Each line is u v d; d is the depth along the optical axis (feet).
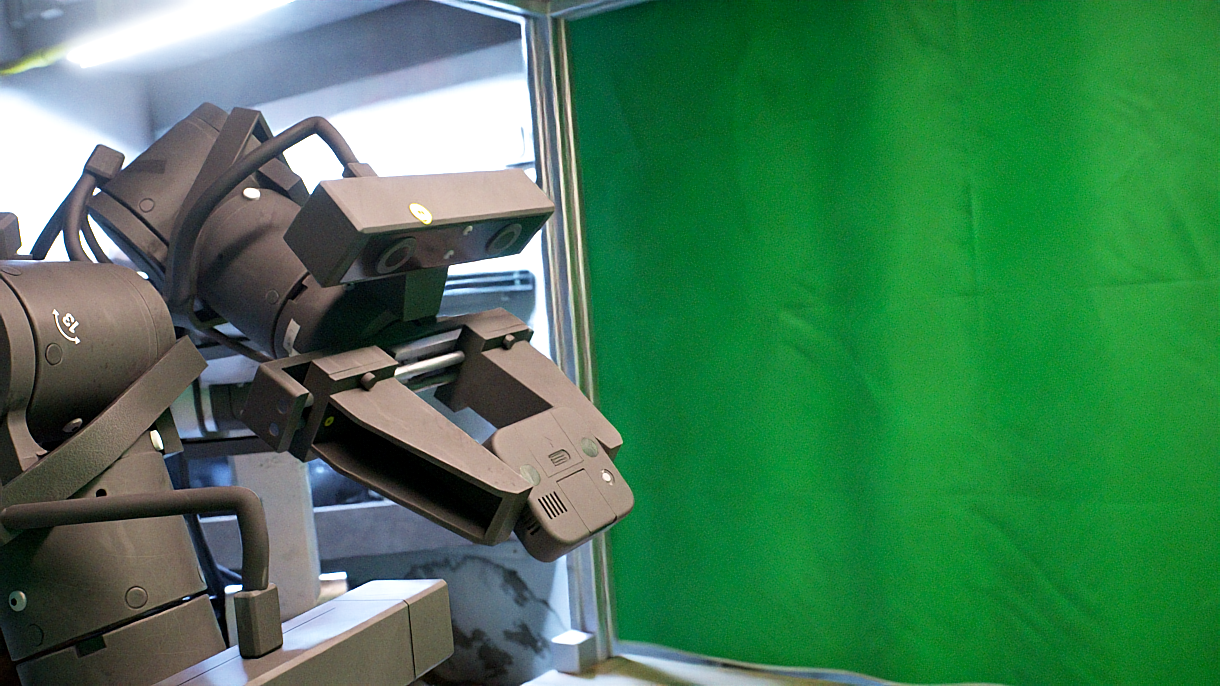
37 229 8.509
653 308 4.394
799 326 4.040
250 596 1.023
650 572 4.515
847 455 3.964
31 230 8.472
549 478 1.420
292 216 1.597
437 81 7.603
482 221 1.488
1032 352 3.603
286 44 8.353
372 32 7.866
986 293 3.697
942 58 3.704
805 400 4.047
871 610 3.931
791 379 4.063
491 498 1.387
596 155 4.499
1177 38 3.311
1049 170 3.521
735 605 4.227
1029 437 3.631
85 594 1.091
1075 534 3.532
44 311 1.117
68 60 8.545
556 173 4.331
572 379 4.355
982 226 3.687
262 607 1.033
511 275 7.219
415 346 1.546
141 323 1.234
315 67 8.201
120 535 1.117
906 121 3.749
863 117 3.816
